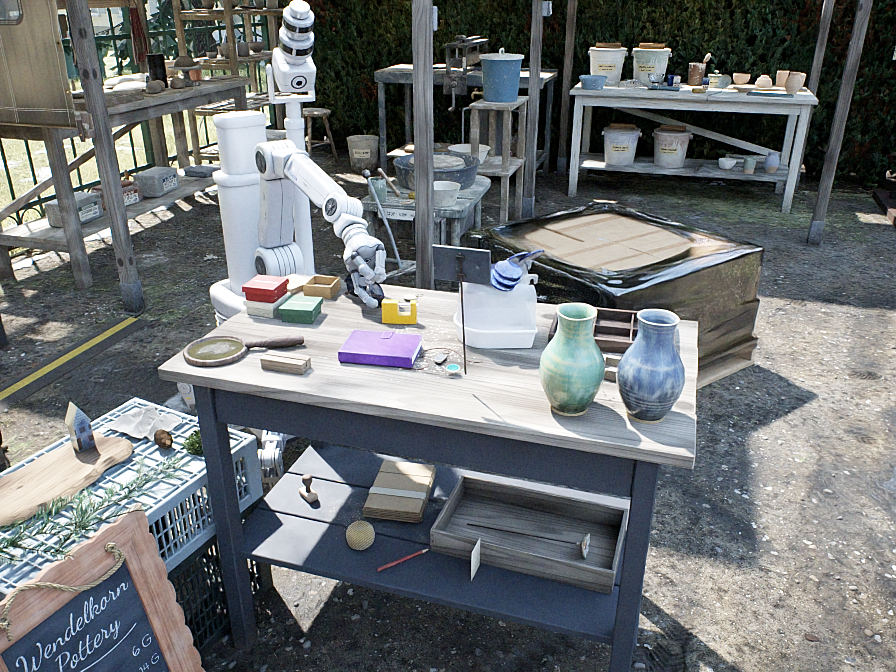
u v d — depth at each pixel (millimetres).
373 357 1455
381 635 1827
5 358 3174
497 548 1605
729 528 2187
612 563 1632
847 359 3172
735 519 2223
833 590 1963
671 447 1208
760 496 2323
